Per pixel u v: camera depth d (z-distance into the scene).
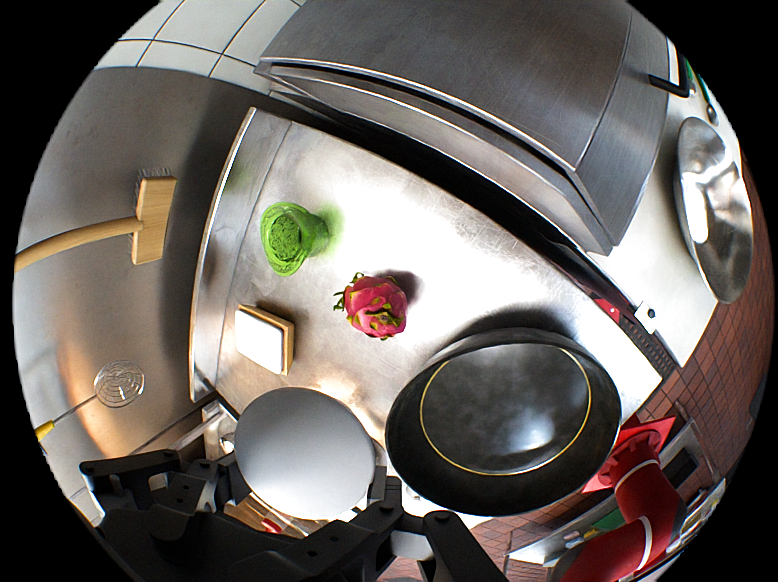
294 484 0.091
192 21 0.101
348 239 0.386
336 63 0.145
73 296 0.185
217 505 0.070
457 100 0.132
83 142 0.088
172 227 0.372
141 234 0.246
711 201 0.144
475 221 0.323
